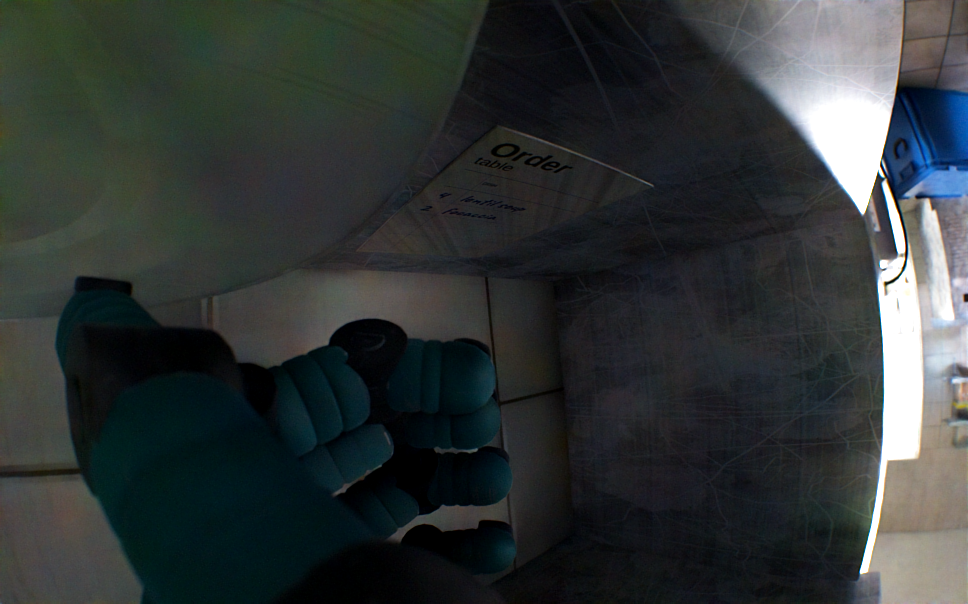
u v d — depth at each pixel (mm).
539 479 327
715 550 243
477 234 182
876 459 160
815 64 54
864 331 170
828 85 60
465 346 69
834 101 65
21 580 58
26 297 77
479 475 84
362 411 61
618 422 311
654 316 284
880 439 159
